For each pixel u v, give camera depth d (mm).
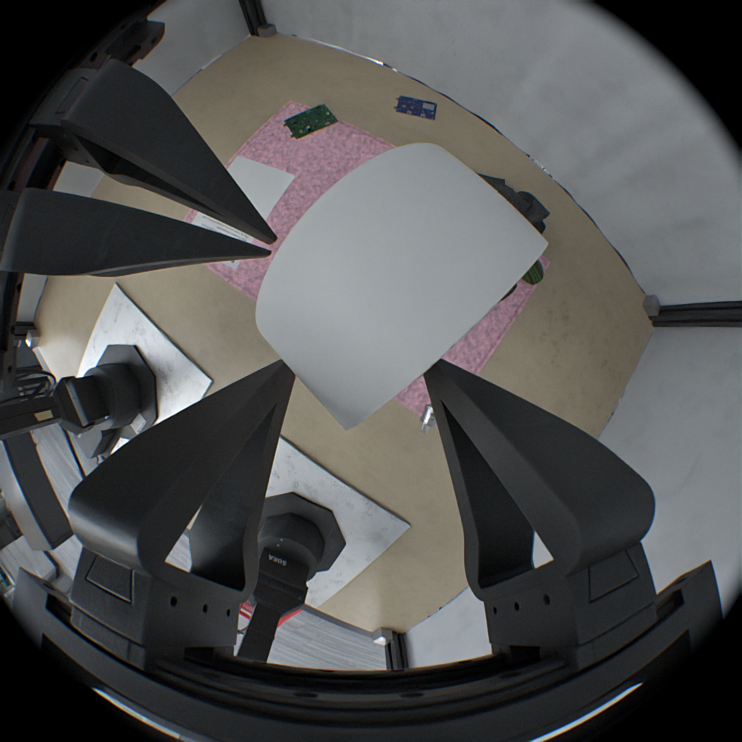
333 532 500
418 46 327
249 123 430
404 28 289
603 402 516
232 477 70
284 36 393
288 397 95
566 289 488
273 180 444
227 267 458
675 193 237
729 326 260
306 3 269
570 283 487
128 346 450
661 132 172
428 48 324
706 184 161
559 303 490
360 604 543
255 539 67
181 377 470
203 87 405
